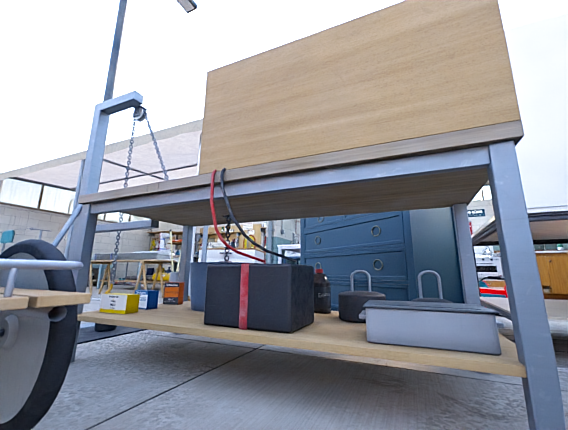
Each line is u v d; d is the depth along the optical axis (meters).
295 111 0.924
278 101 0.961
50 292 0.523
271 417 0.755
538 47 1.391
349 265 1.941
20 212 6.579
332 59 0.906
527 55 1.406
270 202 1.279
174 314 1.243
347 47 0.892
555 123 1.300
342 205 1.322
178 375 1.055
